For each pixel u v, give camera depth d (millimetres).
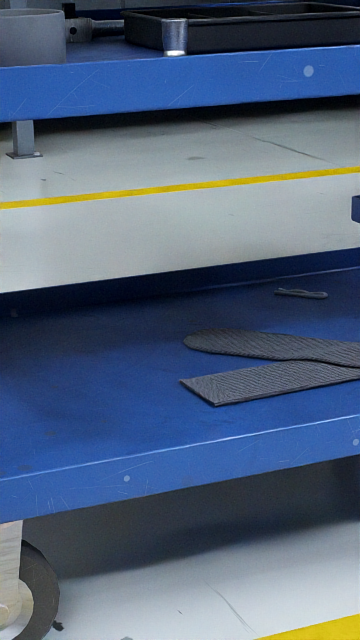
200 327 1575
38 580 1178
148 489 1147
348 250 1804
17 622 1187
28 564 1170
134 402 1338
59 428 1274
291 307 1647
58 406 1331
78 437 1251
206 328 1570
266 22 1370
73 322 1603
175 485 1157
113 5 4432
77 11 1565
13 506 1100
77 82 1022
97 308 1658
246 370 1412
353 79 1117
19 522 1148
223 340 1511
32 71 1006
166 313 1632
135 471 1137
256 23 1366
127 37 1463
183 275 1715
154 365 1446
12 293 1629
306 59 1094
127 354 1483
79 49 1420
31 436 1256
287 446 1192
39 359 1472
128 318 1615
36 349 1506
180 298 1694
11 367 1448
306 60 1095
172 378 1405
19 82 1004
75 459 1201
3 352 1498
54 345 1519
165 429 1267
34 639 1193
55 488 1111
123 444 1233
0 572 1154
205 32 1346
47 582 1182
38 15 1089
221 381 1380
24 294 1636
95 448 1225
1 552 1149
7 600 1164
